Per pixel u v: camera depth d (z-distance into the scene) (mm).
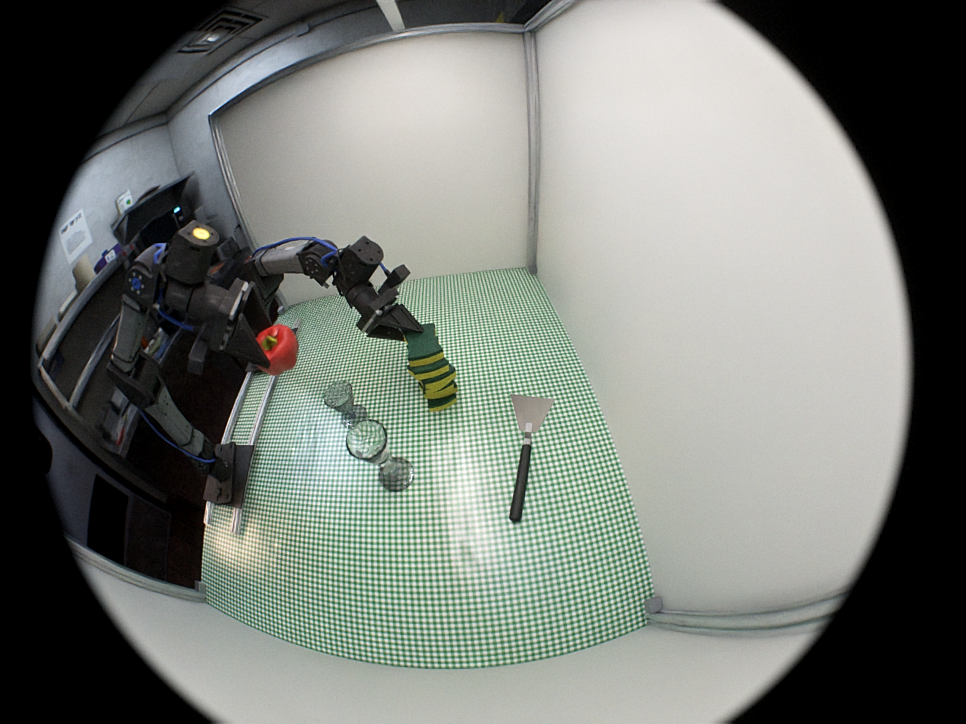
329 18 578
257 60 650
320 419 671
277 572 398
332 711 95
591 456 561
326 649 292
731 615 130
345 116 557
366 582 409
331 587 394
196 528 1087
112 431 561
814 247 85
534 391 688
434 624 355
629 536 431
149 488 926
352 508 516
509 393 690
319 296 1060
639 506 451
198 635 116
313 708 88
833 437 79
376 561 441
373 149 667
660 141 240
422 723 107
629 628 298
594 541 439
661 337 376
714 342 259
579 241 615
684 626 198
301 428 654
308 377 773
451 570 430
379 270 1018
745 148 116
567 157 540
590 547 432
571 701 128
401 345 829
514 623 350
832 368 86
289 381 768
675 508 335
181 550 924
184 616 142
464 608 377
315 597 373
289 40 624
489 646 320
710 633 138
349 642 313
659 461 395
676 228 284
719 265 225
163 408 305
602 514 473
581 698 129
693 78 115
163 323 1017
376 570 428
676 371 346
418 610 375
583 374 709
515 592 392
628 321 471
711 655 92
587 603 356
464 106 593
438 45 412
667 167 253
